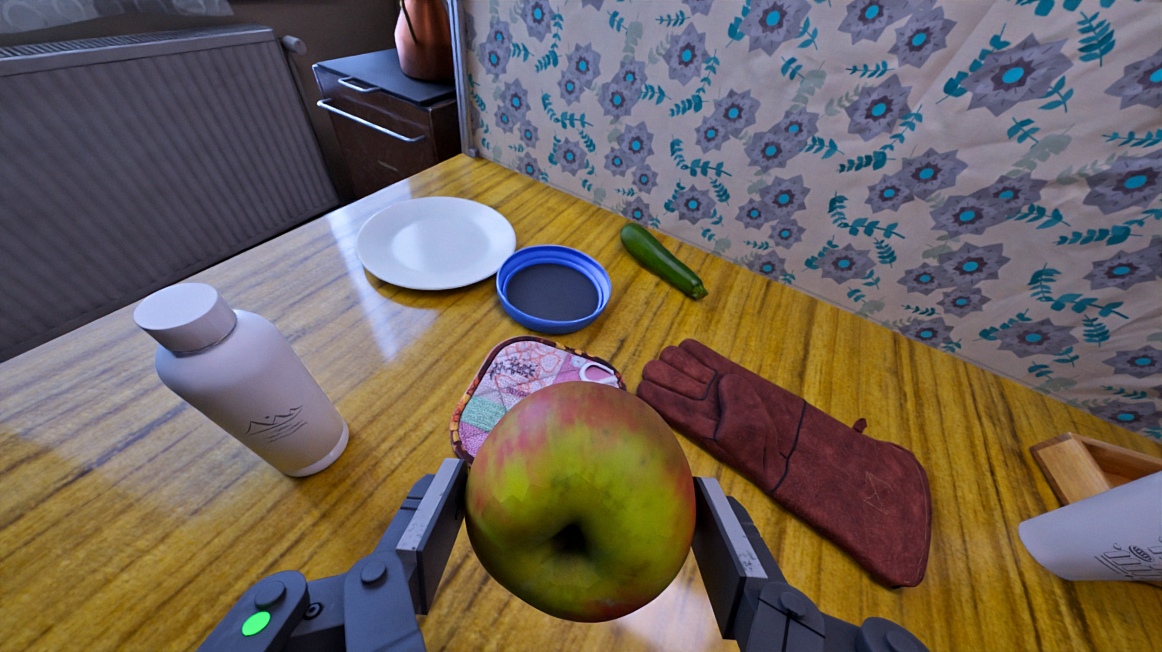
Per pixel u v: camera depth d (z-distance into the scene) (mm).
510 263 599
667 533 96
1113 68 376
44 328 976
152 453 368
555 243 684
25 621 280
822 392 528
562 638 313
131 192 1008
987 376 594
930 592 373
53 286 960
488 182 800
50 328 988
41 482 340
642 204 736
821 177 558
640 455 100
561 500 95
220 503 347
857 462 432
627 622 326
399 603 75
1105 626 373
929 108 458
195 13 1048
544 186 820
